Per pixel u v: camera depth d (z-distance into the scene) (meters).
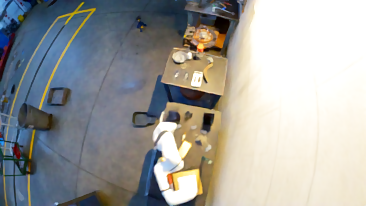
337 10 0.169
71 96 2.209
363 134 0.122
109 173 1.885
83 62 2.411
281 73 0.521
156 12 2.766
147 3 2.884
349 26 0.144
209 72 1.449
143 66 2.362
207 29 1.563
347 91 0.179
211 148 1.069
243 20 1.374
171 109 1.144
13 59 2.681
